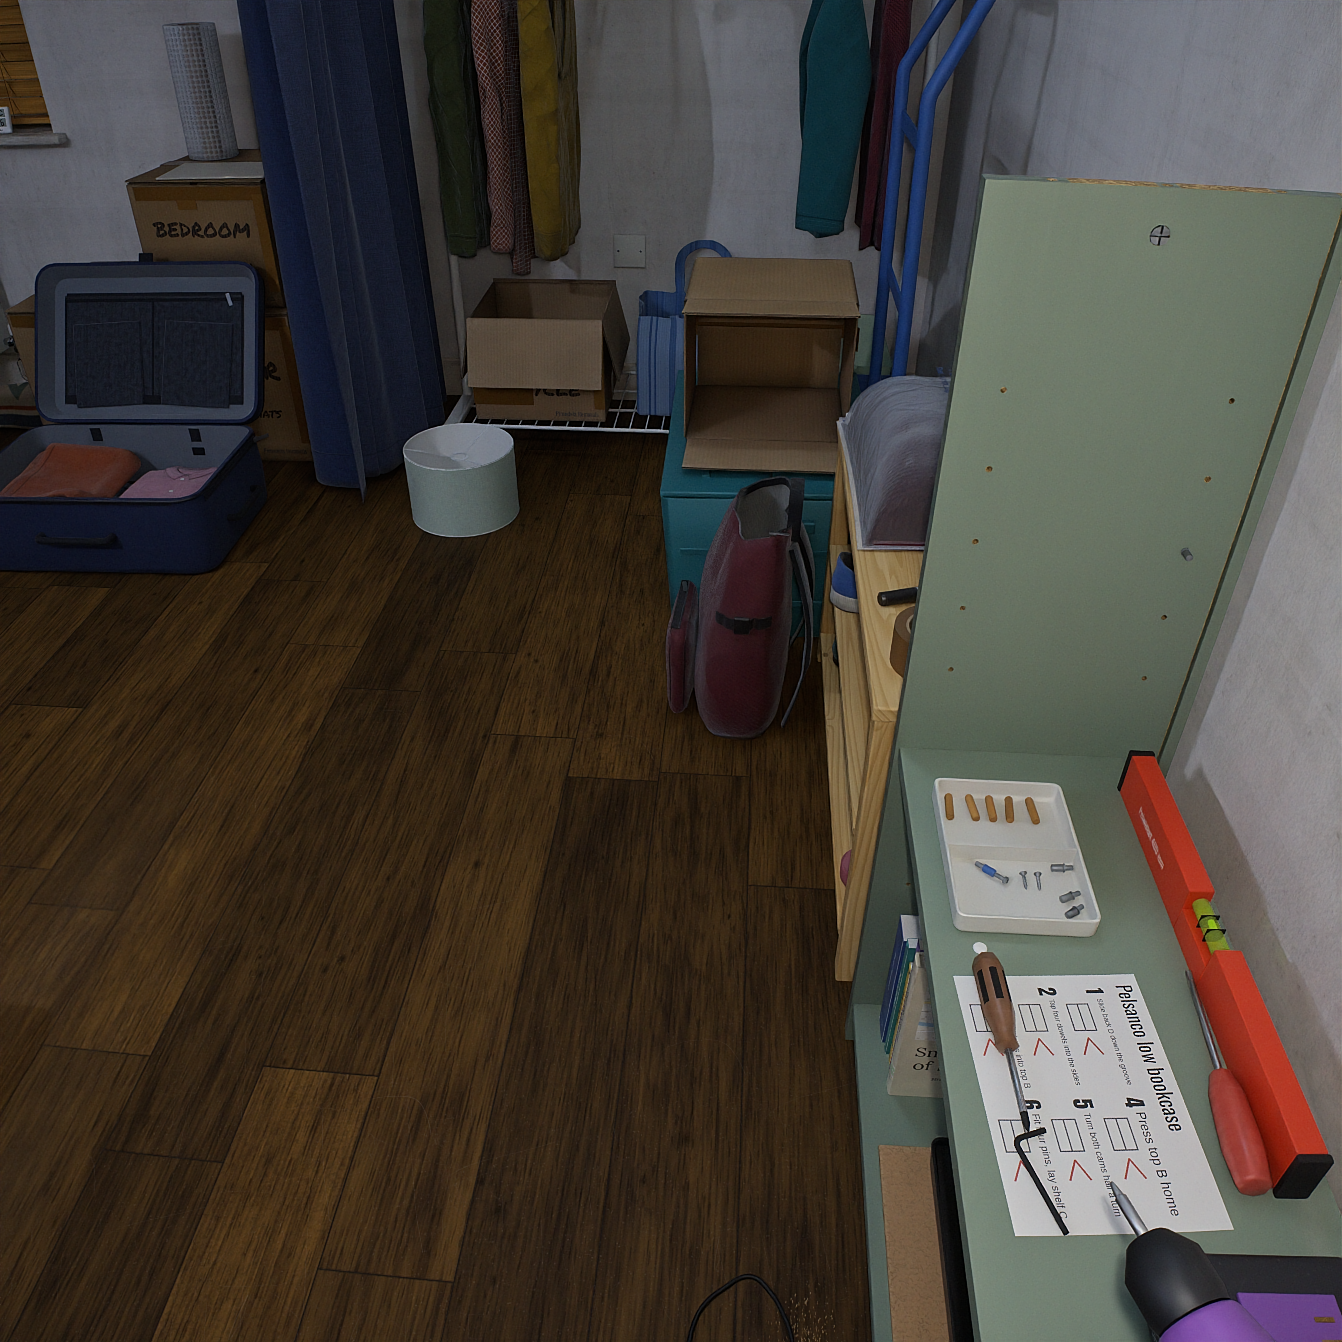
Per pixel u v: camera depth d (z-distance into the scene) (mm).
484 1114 1286
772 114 2620
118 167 2795
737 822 1696
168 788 1748
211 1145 1245
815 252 2812
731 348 2213
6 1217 1165
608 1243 1160
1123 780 1017
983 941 880
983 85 2191
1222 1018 792
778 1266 1141
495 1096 1306
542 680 1994
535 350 2568
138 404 2513
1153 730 1044
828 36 2074
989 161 2115
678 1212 1189
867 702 1526
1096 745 1060
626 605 2202
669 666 1817
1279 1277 622
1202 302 799
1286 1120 694
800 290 1924
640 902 1561
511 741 1852
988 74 2145
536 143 2250
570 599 2219
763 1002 1421
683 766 1803
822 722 1899
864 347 2878
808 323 2169
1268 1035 748
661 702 1943
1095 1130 742
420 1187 1210
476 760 1811
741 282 1968
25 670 2010
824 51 2089
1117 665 1002
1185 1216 690
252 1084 1313
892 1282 1048
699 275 2004
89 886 1572
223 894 1564
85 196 2845
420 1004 1414
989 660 1009
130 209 2860
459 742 1849
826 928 1523
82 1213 1173
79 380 2511
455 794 1743
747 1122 1280
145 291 2495
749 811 1716
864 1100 1220
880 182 2267
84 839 1651
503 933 1513
